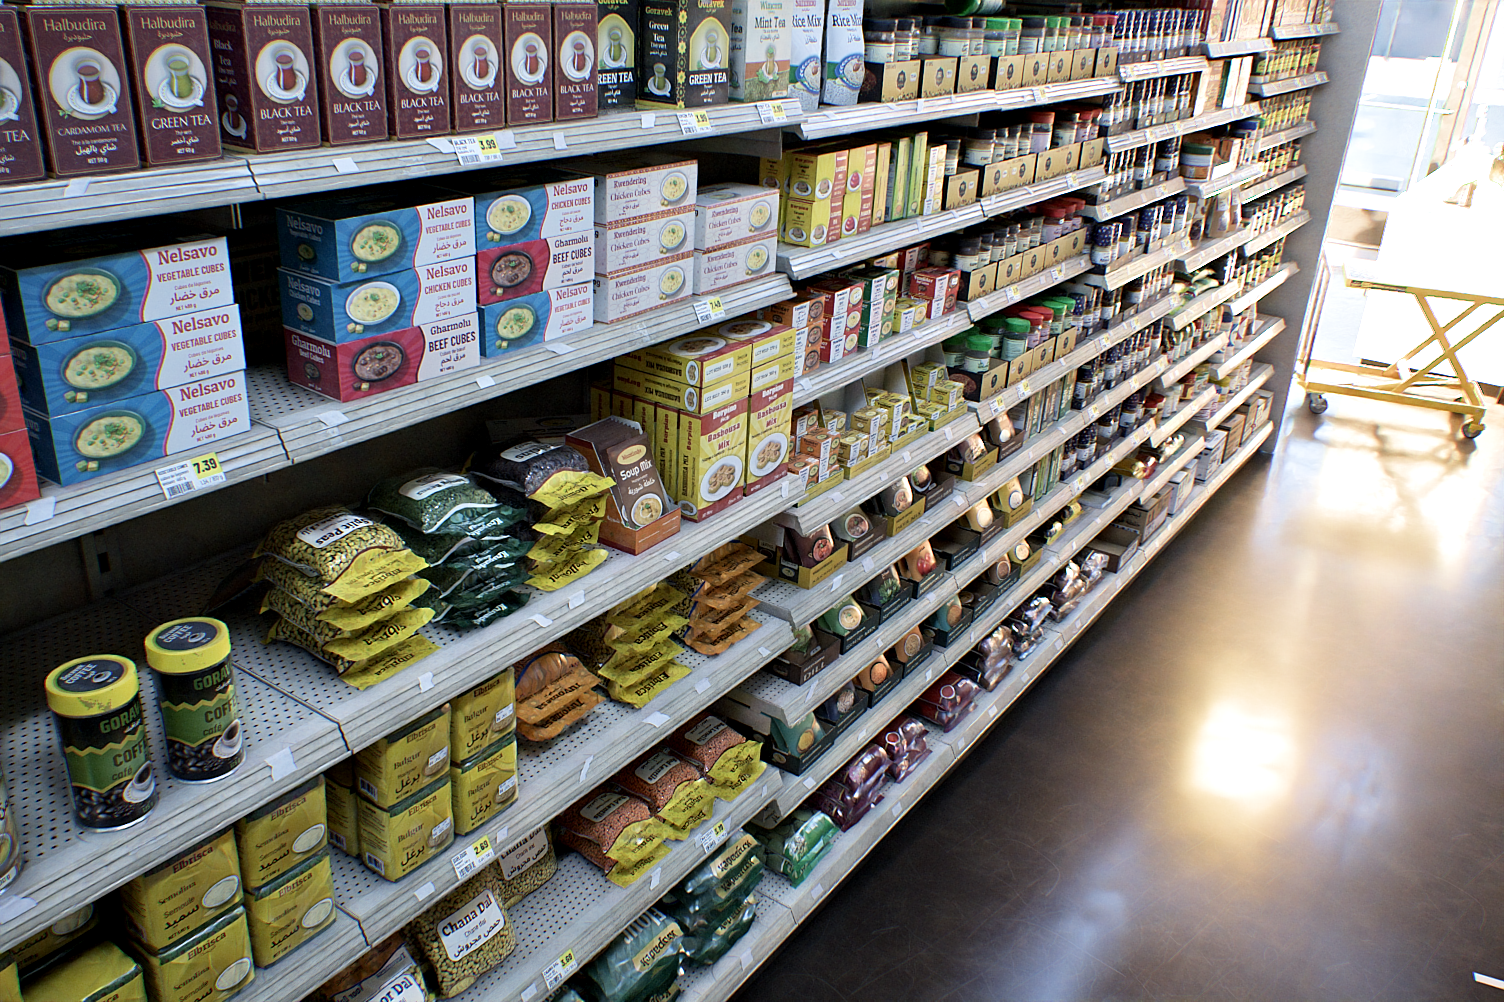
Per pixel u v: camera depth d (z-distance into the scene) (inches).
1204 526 175.12
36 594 58.61
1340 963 98.76
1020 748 123.53
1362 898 105.87
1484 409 211.94
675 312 67.09
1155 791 118.18
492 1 51.56
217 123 43.29
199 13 41.70
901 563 103.43
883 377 96.78
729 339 72.50
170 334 44.04
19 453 40.55
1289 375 197.20
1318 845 112.04
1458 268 228.80
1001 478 109.13
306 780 50.78
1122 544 153.52
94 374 42.16
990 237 99.97
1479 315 229.19
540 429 77.78
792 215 77.55
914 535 97.08
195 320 44.69
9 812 42.56
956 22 86.79
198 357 45.18
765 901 93.52
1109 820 113.82
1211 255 146.72
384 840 58.20
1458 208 229.29
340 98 47.09
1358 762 124.23
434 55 49.87
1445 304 231.84
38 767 48.73
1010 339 107.13
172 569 64.26
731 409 71.86
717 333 73.49
